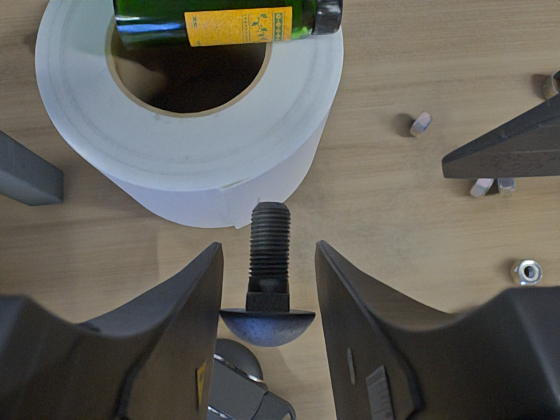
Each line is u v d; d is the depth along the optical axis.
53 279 0.295
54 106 0.209
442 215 0.313
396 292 0.095
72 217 0.304
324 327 0.136
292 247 0.305
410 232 0.310
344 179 0.316
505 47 0.343
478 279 0.305
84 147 0.206
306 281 0.301
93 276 0.296
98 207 0.306
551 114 0.104
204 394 0.119
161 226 0.305
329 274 0.121
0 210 0.303
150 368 0.068
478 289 0.303
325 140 0.322
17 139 0.314
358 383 0.093
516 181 0.321
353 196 0.314
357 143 0.322
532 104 0.334
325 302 0.131
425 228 0.311
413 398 0.060
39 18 0.335
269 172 0.213
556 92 0.323
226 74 0.325
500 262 0.308
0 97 0.320
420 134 0.313
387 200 0.314
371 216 0.312
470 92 0.334
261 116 0.211
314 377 0.288
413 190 0.317
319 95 0.215
